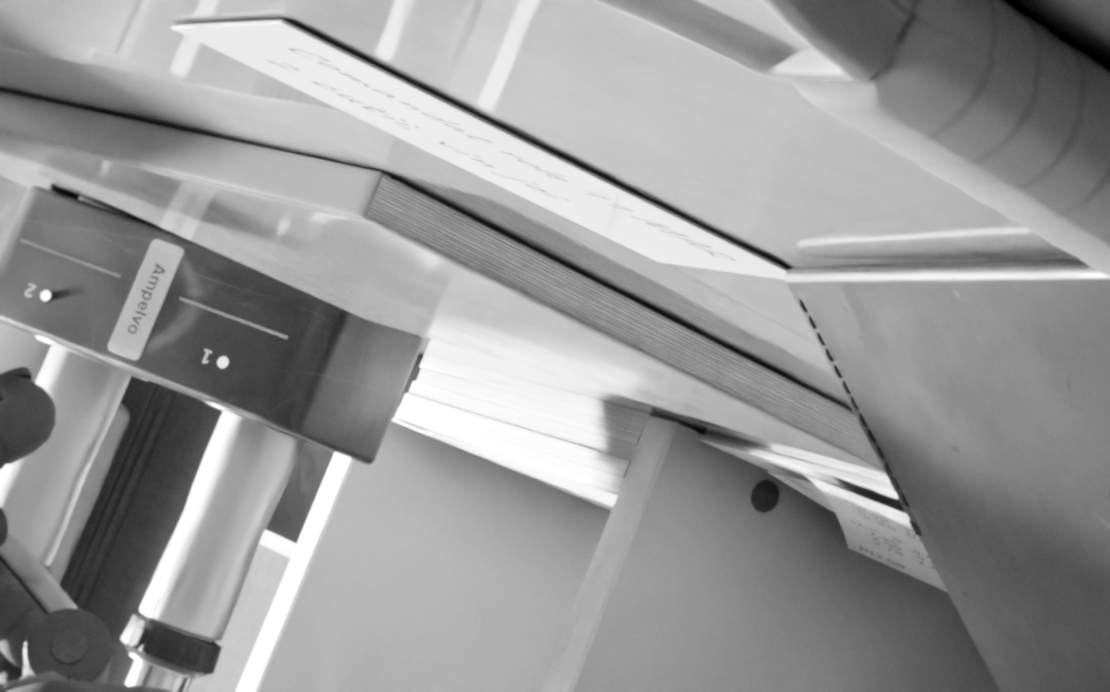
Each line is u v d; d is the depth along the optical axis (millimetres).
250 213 541
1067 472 319
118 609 1688
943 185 282
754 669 816
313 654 971
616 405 830
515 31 290
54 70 512
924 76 193
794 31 185
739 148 307
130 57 446
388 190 465
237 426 817
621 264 463
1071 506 323
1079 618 342
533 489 1014
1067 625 348
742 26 198
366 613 981
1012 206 211
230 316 800
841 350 371
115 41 433
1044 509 332
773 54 201
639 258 445
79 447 851
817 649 829
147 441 1762
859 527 788
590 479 826
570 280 497
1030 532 341
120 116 549
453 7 291
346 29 333
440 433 928
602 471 822
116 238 827
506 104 341
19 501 844
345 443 818
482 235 481
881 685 845
